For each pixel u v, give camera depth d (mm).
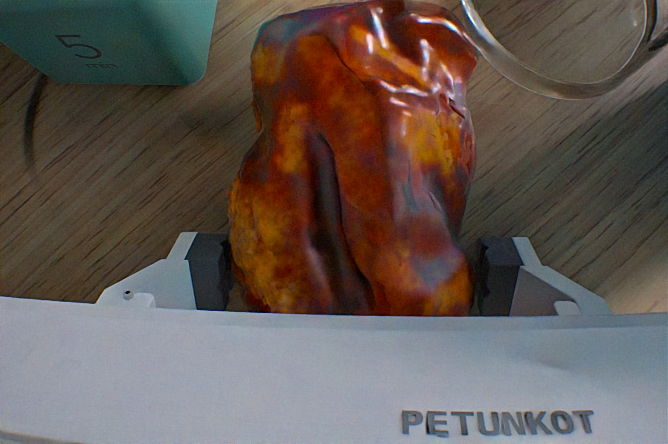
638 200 172
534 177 177
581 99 179
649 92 178
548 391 88
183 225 183
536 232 174
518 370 93
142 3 133
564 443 78
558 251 172
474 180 178
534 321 105
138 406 87
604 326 102
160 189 186
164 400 88
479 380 91
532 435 80
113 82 186
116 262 183
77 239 185
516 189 176
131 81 184
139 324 106
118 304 124
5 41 153
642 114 177
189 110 189
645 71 179
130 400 88
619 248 170
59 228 186
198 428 83
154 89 192
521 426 81
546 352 96
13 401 86
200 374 94
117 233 184
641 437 77
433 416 85
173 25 152
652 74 179
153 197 185
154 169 187
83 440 80
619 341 97
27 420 83
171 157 187
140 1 132
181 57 167
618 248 171
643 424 79
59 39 151
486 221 176
